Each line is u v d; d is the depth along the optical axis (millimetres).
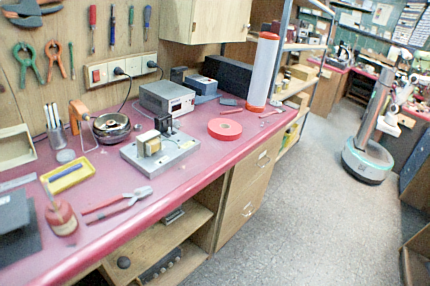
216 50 1366
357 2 3799
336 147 2647
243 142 842
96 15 695
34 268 332
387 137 2268
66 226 392
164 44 1036
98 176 588
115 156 673
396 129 1864
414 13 3204
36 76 613
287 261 1310
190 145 732
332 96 3155
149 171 602
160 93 889
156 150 654
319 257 1339
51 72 640
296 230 1538
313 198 1843
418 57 2160
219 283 1145
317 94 3297
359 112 3958
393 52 3462
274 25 1183
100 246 412
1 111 565
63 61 676
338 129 3108
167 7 885
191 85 1138
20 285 309
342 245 1426
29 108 634
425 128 1937
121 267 714
